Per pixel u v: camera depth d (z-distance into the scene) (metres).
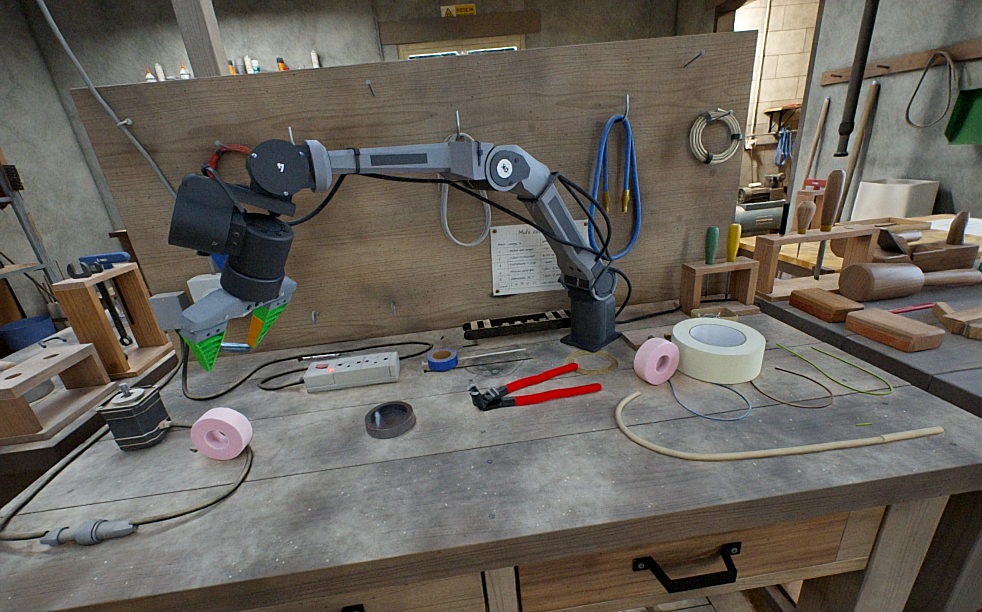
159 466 0.569
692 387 0.625
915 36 1.976
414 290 0.882
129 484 0.541
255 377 0.791
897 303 0.827
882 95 2.152
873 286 0.811
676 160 0.842
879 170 2.212
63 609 0.389
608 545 0.432
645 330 0.792
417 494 0.478
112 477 0.557
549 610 0.521
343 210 0.811
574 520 0.426
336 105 0.746
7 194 2.777
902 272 0.817
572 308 0.767
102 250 3.822
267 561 0.415
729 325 0.683
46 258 2.969
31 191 3.291
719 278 0.946
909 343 0.651
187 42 1.227
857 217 2.169
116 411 0.581
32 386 0.669
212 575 0.406
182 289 0.833
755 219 4.185
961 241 0.934
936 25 1.890
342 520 0.453
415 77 0.743
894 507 0.516
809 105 2.573
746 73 0.797
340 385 0.714
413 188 0.809
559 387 0.659
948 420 0.509
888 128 2.143
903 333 0.658
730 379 0.617
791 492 0.433
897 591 0.579
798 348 0.702
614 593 0.522
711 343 0.705
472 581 0.489
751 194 4.156
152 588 0.399
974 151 1.812
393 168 0.499
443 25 3.629
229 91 0.722
